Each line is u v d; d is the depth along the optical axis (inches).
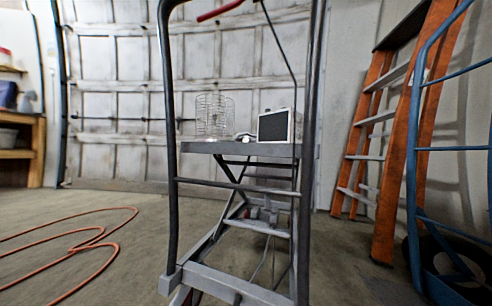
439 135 31.20
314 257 28.81
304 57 54.08
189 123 62.49
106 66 70.07
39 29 76.74
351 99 52.00
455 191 28.93
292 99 54.68
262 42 56.83
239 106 58.48
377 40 50.26
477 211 26.84
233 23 58.72
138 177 66.76
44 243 33.40
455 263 23.54
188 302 16.96
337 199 46.39
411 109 24.50
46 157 76.46
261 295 14.17
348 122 52.07
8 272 27.33
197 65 62.04
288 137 14.64
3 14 77.86
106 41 69.96
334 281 24.08
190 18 62.70
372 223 45.57
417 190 28.53
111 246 30.87
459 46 30.49
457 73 21.11
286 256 28.55
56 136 75.76
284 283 22.95
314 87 9.77
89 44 71.43
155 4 65.59
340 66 52.80
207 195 60.05
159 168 64.90
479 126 26.84
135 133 67.01
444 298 22.19
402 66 32.39
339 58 52.91
